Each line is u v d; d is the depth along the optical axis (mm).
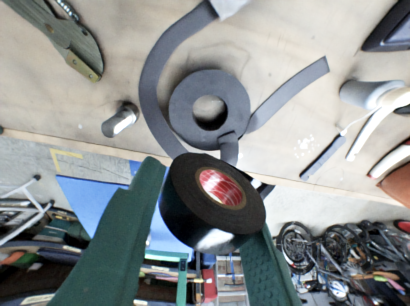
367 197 336
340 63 163
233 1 108
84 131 213
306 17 137
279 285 55
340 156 253
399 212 2025
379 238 1950
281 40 153
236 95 172
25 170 1317
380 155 254
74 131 211
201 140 203
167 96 193
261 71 177
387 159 249
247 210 72
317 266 1565
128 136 223
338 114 206
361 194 326
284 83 183
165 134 189
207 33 151
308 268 1535
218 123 210
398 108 195
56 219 1638
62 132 210
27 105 182
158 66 168
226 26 146
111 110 198
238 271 2056
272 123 218
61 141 219
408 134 228
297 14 136
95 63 152
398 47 149
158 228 583
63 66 157
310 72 172
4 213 1454
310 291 1428
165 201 66
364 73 170
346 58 160
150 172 58
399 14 134
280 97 194
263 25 144
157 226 575
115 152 237
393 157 243
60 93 175
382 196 336
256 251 76
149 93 180
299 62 167
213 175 91
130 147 233
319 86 183
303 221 1937
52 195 1549
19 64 156
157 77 174
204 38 155
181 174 70
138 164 1306
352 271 1427
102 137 221
